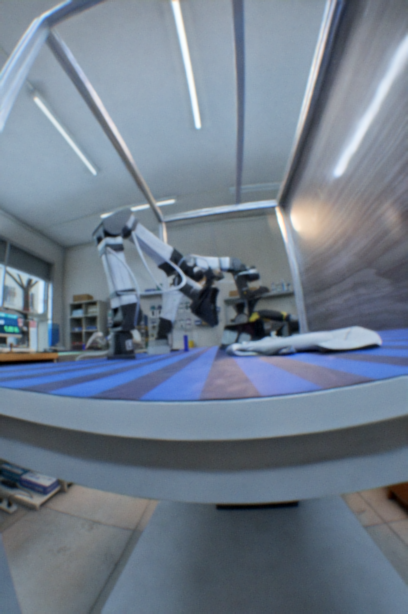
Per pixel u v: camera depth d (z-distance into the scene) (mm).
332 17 325
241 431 105
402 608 180
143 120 1884
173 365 331
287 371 166
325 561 361
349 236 684
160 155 2375
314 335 291
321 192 828
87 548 720
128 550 719
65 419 136
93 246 4506
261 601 305
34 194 2846
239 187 1299
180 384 167
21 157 2150
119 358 540
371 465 84
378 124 381
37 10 820
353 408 88
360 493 762
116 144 926
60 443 145
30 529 795
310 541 448
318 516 542
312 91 580
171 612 313
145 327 3750
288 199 1259
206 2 844
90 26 986
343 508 533
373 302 585
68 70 547
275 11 832
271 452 106
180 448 122
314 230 986
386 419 81
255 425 103
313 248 1036
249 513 664
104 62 1273
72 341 4003
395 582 232
